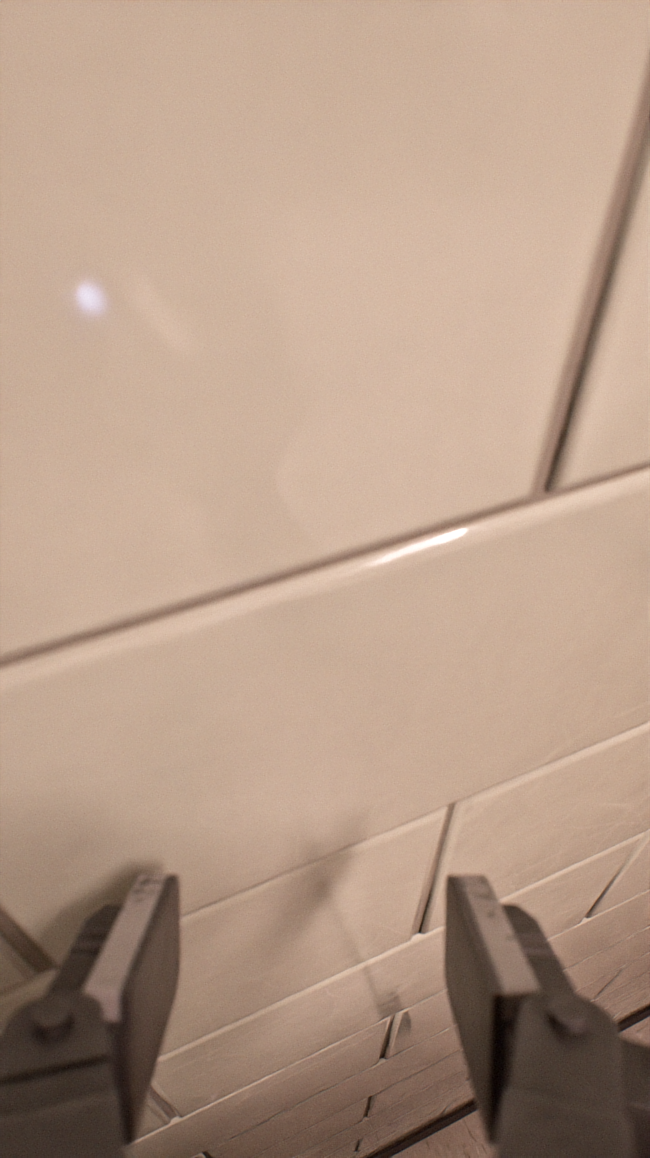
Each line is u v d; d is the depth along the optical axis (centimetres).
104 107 6.0
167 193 6.6
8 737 10.7
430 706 15.2
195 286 7.3
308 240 7.4
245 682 12.1
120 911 13.2
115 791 12.8
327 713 13.8
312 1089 39.7
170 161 6.5
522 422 10.5
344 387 8.9
